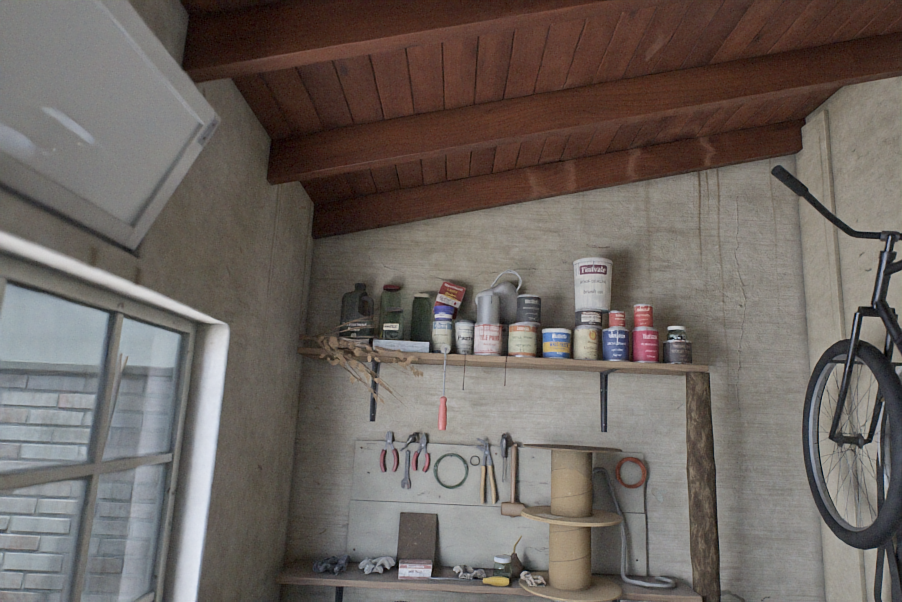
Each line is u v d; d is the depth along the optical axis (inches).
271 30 52.38
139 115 40.58
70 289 43.76
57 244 36.81
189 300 55.20
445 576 85.40
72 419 95.69
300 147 76.09
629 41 69.65
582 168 101.22
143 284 47.04
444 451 93.91
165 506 60.48
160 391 96.52
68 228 37.77
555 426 95.40
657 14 65.45
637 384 96.67
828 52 78.72
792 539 92.19
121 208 43.49
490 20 52.63
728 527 92.52
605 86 77.75
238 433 69.32
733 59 78.37
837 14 72.31
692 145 102.03
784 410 95.91
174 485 61.60
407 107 74.96
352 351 87.37
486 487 92.89
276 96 67.28
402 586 81.29
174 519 61.55
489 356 87.26
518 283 99.83
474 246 101.04
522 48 67.00
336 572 83.84
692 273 100.19
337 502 93.15
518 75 72.38
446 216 102.05
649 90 77.65
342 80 66.59
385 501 92.64
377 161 76.05
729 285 99.81
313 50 52.11
